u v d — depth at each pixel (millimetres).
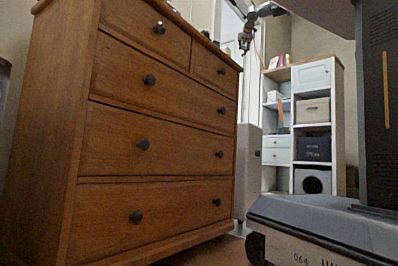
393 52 611
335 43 3547
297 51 3873
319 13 947
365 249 525
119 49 648
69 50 631
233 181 1170
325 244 600
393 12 624
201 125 958
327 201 808
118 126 640
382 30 641
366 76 662
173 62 835
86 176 571
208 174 999
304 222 681
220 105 1088
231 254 955
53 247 522
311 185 2426
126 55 667
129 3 680
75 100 566
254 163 1349
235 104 1220
